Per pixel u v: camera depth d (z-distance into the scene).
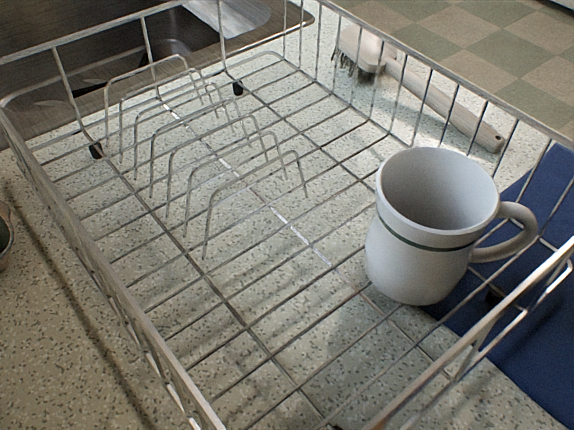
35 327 0.407
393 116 0.524
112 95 0.604
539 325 0.415
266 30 0.711
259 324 0.412
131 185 0.512
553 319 0.419
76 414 0.362
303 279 0.441
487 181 0.365
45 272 0.441
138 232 0.472
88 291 0.429
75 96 0.891
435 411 0.368
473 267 0.451
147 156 0.541
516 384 0.382
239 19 0.810
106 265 0.303
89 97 0.603
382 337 0.406
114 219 0.482
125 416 0.362
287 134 0.568
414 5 2.681
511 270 0.450
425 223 0.440
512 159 0.548
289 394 0.355
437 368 0.263
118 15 0.946
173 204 0.496
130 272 0.443
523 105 2.123
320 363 0.391
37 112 0.583
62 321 0.411
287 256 0.457
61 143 0.552
